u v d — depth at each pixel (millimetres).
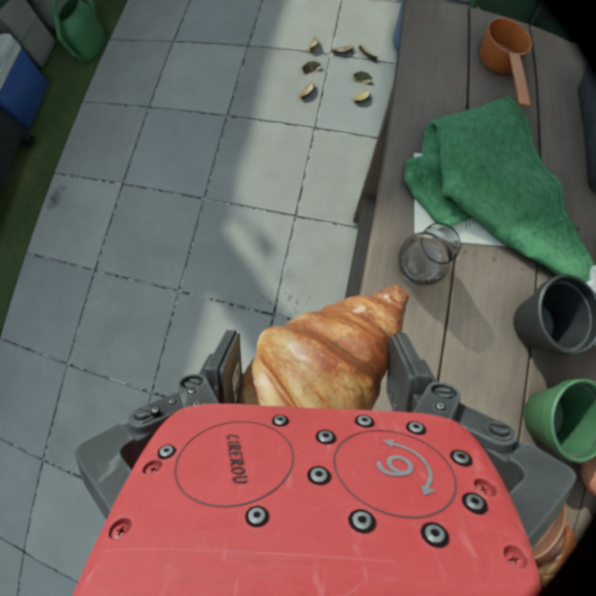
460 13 542
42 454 1377
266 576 58
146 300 1443
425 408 115
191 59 1664
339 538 64
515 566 56
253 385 165
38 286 1534
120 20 1802
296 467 83
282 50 1598
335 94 1510
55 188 1627
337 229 1387
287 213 1431
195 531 68
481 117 472
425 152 475
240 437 95
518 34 481
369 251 485
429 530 63
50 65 1815
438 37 538
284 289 1369
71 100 1729
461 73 519
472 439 90
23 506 1344
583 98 462
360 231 1153
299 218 1419
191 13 1733
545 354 423
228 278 1411
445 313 453
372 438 92
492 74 511
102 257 1513
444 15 545
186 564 61
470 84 513
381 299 177
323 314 173
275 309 1364
